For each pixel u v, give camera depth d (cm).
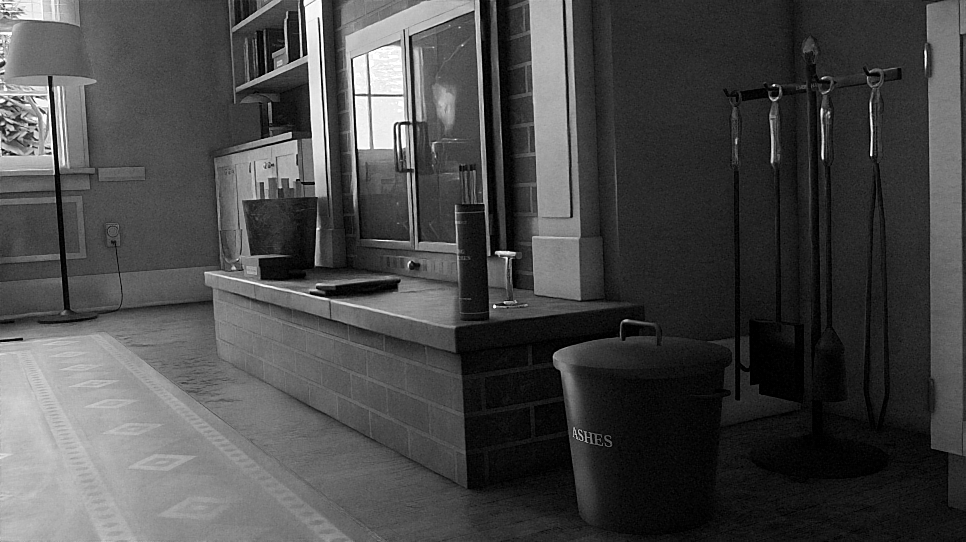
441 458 178.8
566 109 194.7
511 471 174.8
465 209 170.6
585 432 146.6
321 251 327.9
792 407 216.6
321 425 223.7
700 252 203.0
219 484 177.6
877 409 202.1
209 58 522.6
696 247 202.4
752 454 180.1
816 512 150.2
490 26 222.6
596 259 195.7
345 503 165.5
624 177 192.1
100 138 496.5
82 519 160.0
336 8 312.6
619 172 191.4
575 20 191.7
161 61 510.0
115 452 203.7
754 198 210.1
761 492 161.4
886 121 194.8
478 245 171.3
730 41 204.6
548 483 172.0
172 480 181.3
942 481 162.0
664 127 196.6
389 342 196.2
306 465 190.4
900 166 192.7
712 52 202.2
